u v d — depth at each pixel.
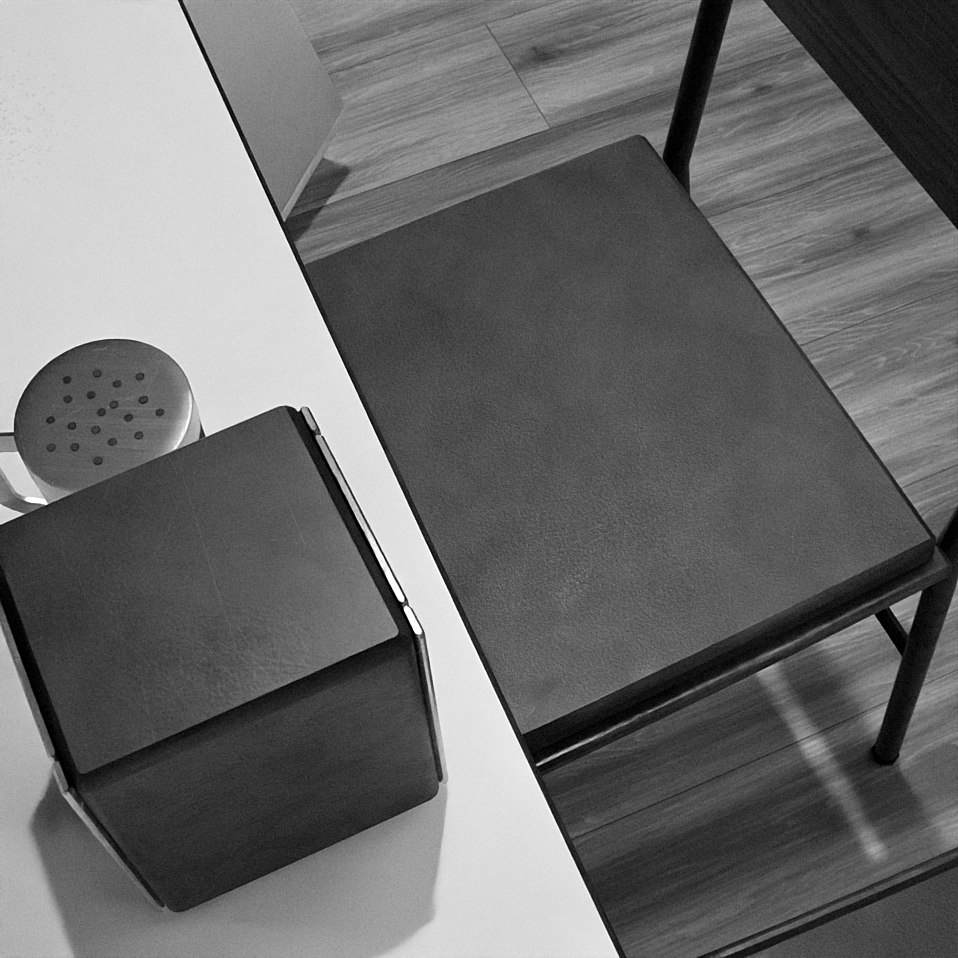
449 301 1.095
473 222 1.130
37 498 0.710
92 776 0.484
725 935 1.328
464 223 1.130
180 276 0.771
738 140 1.782
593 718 0.946
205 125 0.822
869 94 0.902
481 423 1.043
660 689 0.959
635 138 1.165
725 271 1.098
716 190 1.746
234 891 0.614
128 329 0.756
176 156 0.812
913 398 1.595
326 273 1.113
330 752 0.542
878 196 1.732
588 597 0.976
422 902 0.609
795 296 1.667
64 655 0.504
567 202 1.136
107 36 0.862
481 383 1.059
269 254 0.775
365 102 1.838
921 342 1.630
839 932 0.861
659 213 1.127
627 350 1.068
